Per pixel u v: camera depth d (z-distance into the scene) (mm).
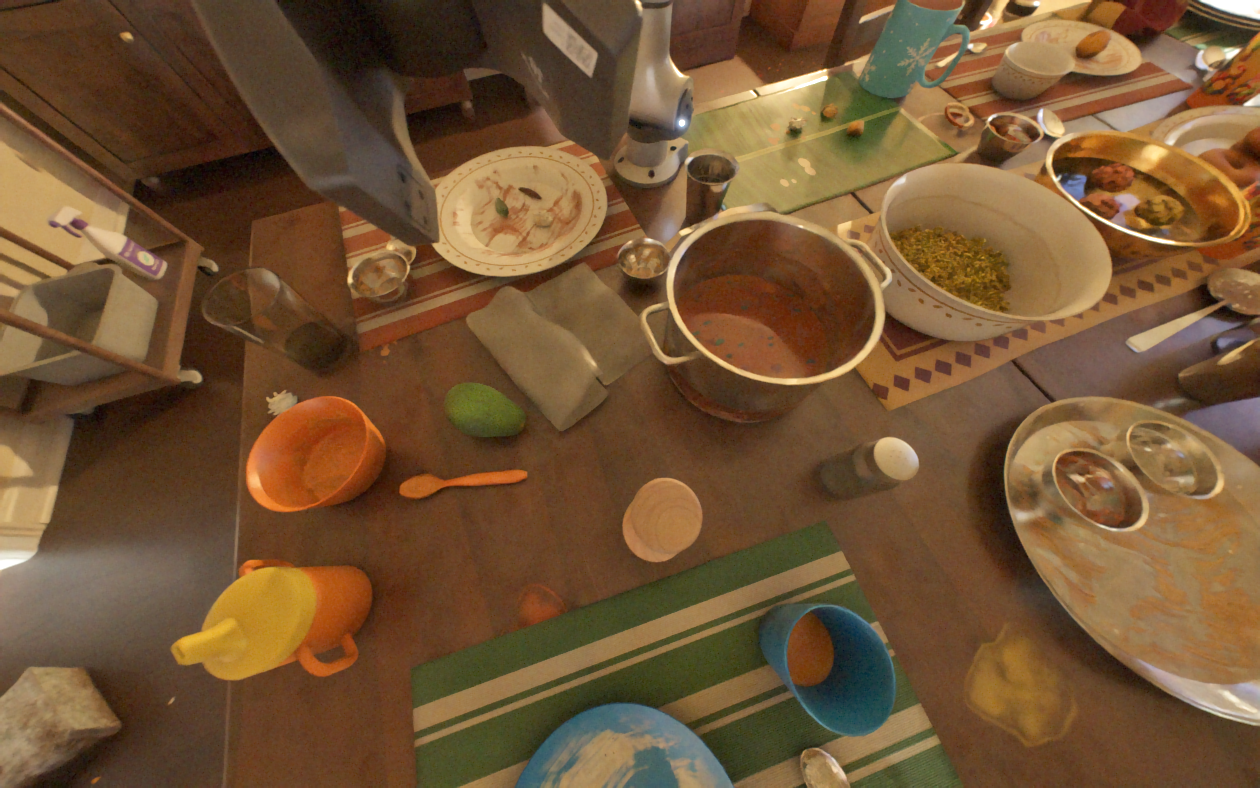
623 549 376
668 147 601
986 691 322
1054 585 352
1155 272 506
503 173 598
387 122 146
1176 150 507
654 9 422
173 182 1792
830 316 416
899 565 365
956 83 701
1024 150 585
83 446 1234
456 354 477
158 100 1453
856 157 619
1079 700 318
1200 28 765
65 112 1393
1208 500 381
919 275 394
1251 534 367
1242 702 305
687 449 418
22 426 1170
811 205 576
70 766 860
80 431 1257
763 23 2260
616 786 299
